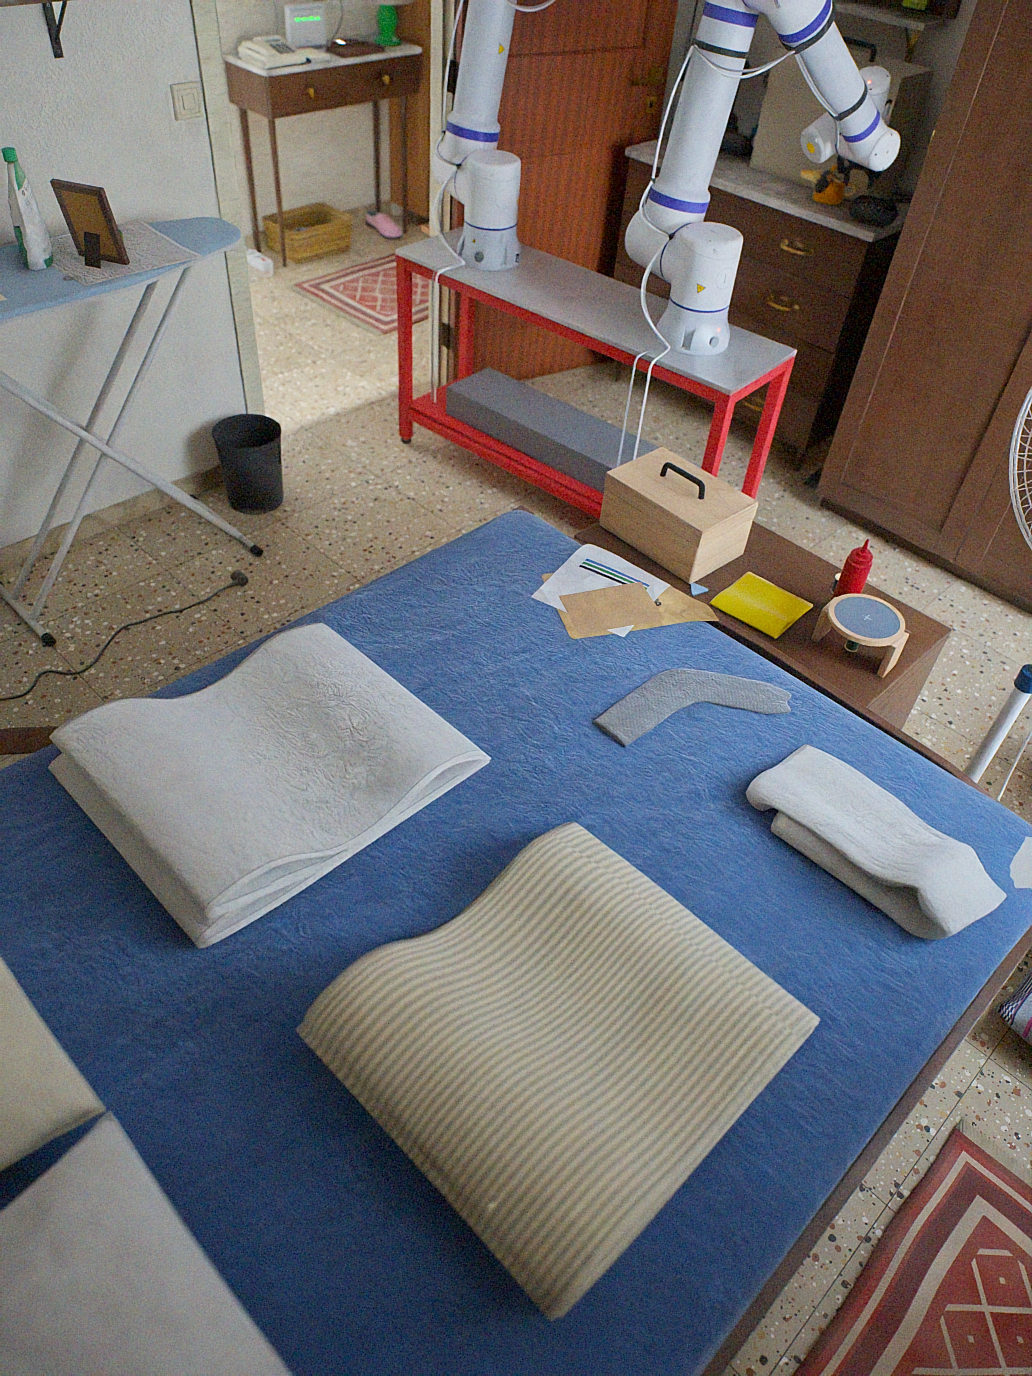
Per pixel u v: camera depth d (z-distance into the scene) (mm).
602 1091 1267
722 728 1842
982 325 2654
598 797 1704
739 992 1372
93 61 2323
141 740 1603
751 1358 1571
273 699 1785
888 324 2829
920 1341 1596
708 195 2559
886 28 3020
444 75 3063
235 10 4027
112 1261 1055
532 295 2844
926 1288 1650
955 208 2568
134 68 2394
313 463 3361
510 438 3207
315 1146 1262
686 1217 1226
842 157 2900
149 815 1493
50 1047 1253
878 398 2963
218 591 2817
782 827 1648
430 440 3515
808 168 3106
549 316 2767
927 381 2832
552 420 3166
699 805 1705
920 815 1717
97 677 2570
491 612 2042
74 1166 1145
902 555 3181
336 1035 1283
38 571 2863
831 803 1701
